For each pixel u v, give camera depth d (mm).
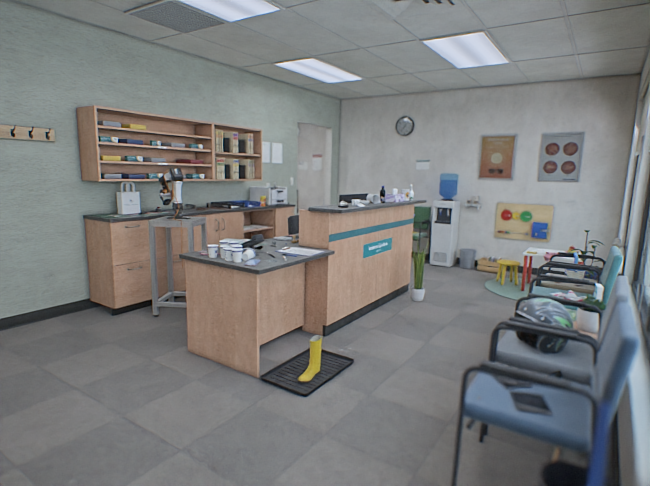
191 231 3689
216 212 4628
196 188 4918
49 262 3689
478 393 1738
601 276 3174
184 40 4163
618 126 5160
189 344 3123
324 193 7598
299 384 2684
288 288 3347
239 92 5304
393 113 6748
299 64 4936
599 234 5413
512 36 3793
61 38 3567
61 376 2718
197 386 2637
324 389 2640
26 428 2174
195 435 2152
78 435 2128
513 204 5916
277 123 5965
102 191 4006
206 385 2652
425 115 6465
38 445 2045
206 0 3131
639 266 3132
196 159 4834
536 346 2177
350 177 7335
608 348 1563
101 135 3918
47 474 1855
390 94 6721
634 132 4804
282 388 2626
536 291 3315
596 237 5435
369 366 2970
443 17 3378
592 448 1406
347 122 7230
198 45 4320
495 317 4071
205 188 5028
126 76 4072
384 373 2872
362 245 3822
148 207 4429
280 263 2805
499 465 1987
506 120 5846
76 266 3884
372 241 3981
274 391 2601
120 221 3719
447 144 6337
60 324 3605
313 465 1955
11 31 3273
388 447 2097
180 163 4565
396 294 4646
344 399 2530
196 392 2566
